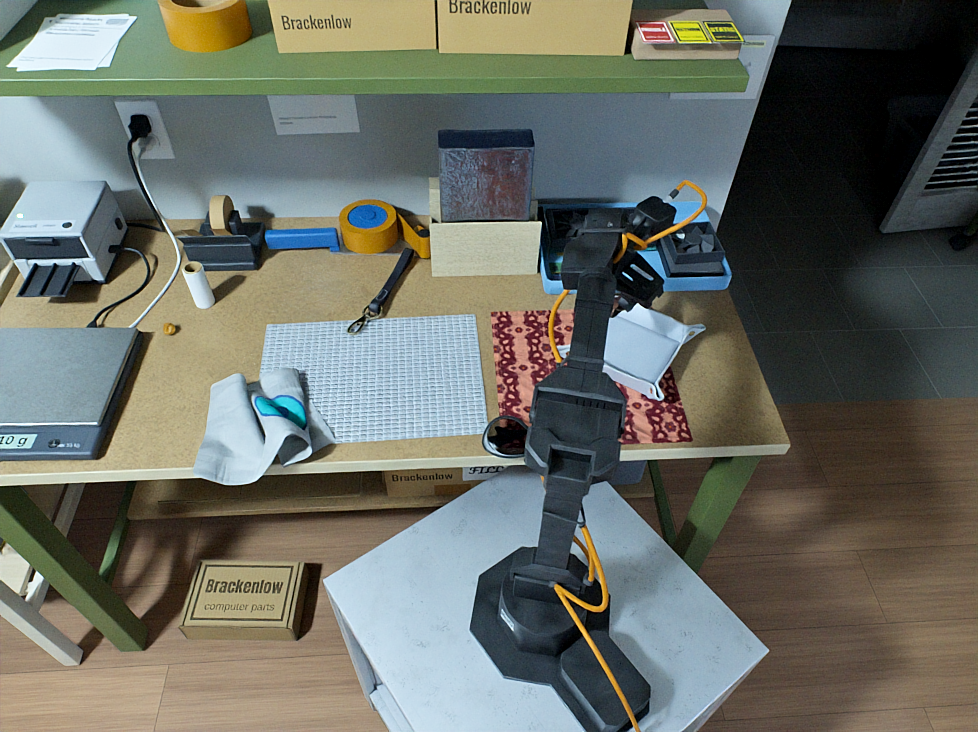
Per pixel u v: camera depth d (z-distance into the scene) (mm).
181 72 865
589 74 892
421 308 1268
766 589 1749
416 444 1077
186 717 1522
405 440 1082
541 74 889
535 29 898
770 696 1585
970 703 1588
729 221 2709
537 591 978
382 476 1543
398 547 1137
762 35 1215
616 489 1631
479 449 1075
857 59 3619
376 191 1403
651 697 999
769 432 1112
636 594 1097
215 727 1511
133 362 1154
